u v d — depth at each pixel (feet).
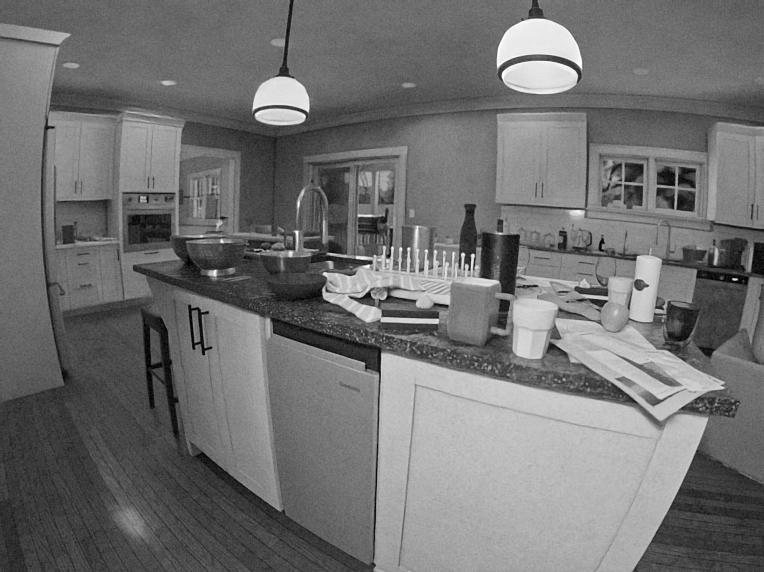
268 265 3.829
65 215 10.850
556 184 11.595
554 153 11.458
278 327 3.071
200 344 3.833
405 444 2.408
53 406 4.996
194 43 8.215
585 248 11.460
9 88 4.012
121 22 6.190
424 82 12.140
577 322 2.579
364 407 2.566
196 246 3.796
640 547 1.526
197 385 4.118
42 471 3.350
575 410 1.751
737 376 2.964
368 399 2.534
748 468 2.599
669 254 10.291
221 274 4.056
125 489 3.632
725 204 8.382
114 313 11.339
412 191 15.873
